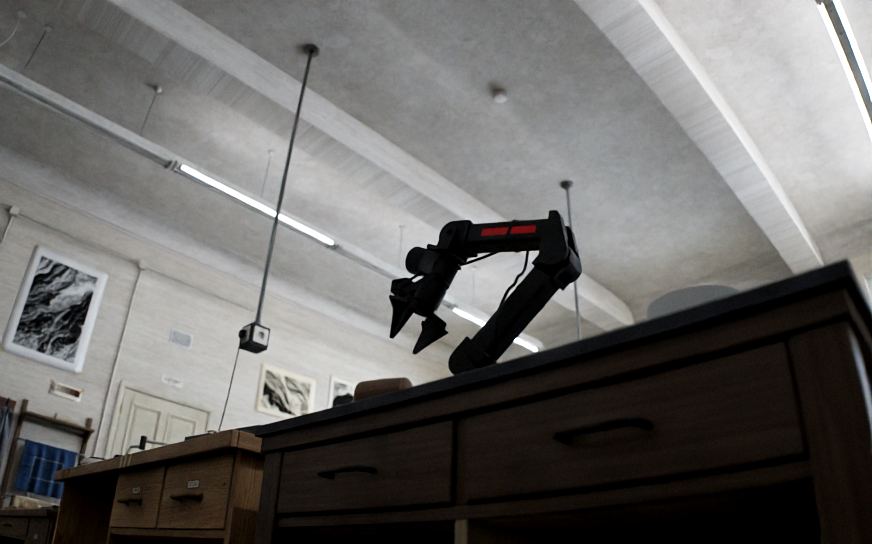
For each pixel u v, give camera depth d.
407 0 3.785
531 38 4.006
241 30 4.027
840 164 4.872
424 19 3.914
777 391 0.596
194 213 6.069
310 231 5.161
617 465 0.697
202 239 6.463
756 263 6.370
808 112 4.376
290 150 3.733
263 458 1.344
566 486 0.734
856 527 0.490
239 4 3.832
